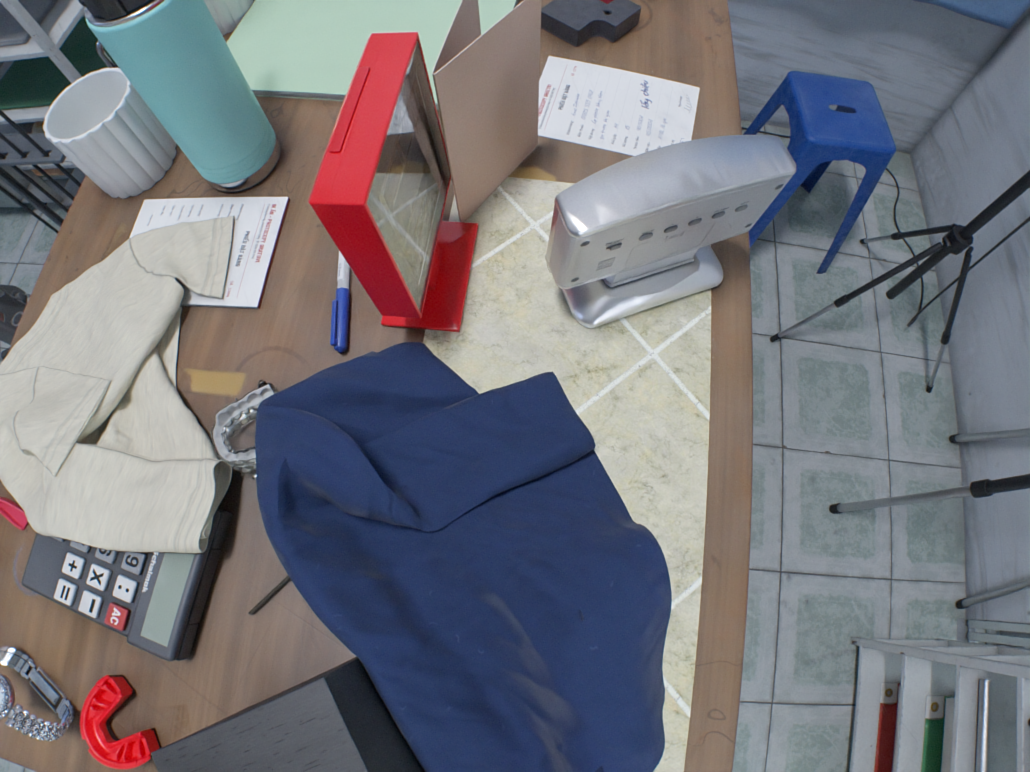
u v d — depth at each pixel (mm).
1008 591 955
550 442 343
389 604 309
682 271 385
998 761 714
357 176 239
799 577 1175
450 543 325
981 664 724
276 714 227
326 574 301
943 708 884
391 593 320
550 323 397
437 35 487
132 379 374
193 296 408
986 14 981
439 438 354
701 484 359
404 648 292
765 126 1582
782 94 1100
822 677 1103
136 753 304
